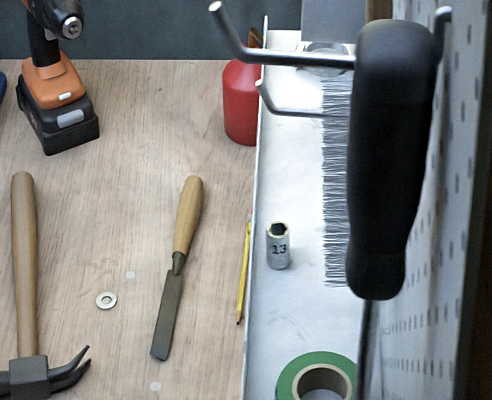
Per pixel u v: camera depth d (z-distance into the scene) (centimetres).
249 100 161.9
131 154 165.8
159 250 152.8
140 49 191.7
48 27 153.5
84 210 158.3
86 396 136.9
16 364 136.5
